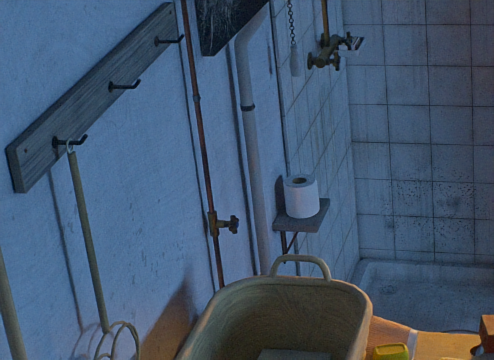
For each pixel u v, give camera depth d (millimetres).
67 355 1980
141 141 2268
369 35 3885
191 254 2568
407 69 3902
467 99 3887
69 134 1912
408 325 3977
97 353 1983
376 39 3884
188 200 2540
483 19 3738
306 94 3453
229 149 2804
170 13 2329
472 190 4043
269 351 2432
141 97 2260
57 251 1933
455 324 3951
